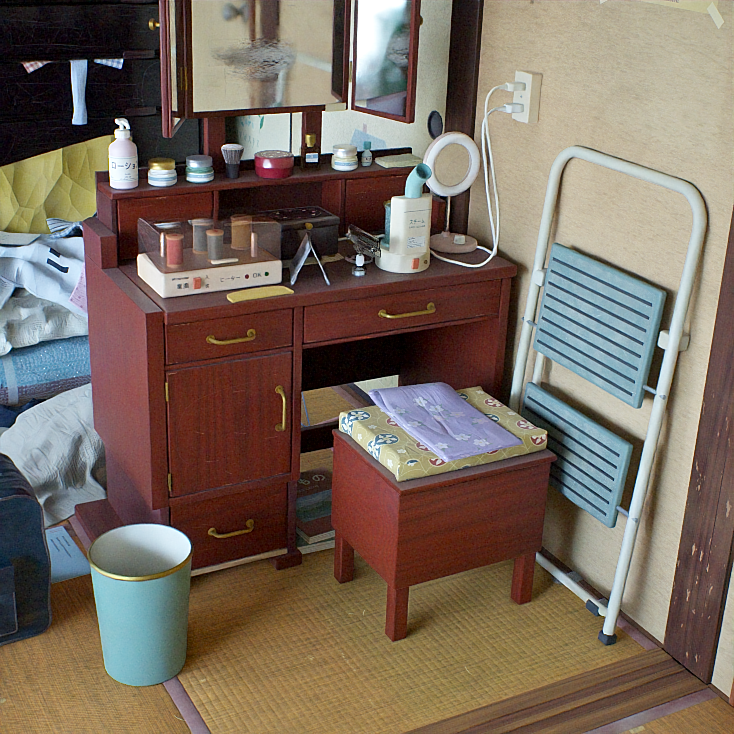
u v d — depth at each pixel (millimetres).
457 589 2381
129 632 2003
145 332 2080
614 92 2121
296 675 2106
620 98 2110
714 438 2011
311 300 2201
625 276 2109
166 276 2122
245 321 2166
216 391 2190
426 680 2107
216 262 2146
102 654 2139
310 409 3152
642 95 2058
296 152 3378
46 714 1983
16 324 3038
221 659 2140
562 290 2261
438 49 2635
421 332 2747
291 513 2391
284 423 2252
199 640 2191
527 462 2180
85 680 2069
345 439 2237
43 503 2607
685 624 2150
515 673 2135
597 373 2185
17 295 3074
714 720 2034
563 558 2483
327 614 2284
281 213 2376
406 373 2841
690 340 2044
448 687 2091
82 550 2460
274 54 2388
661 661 2184
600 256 2226
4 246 3108
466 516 2170
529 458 2193
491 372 2507
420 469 2088
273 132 3586
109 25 3353
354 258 2381
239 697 2043
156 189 2306
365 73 2452
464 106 2536
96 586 2000
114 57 3384
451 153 2448
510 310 2519
